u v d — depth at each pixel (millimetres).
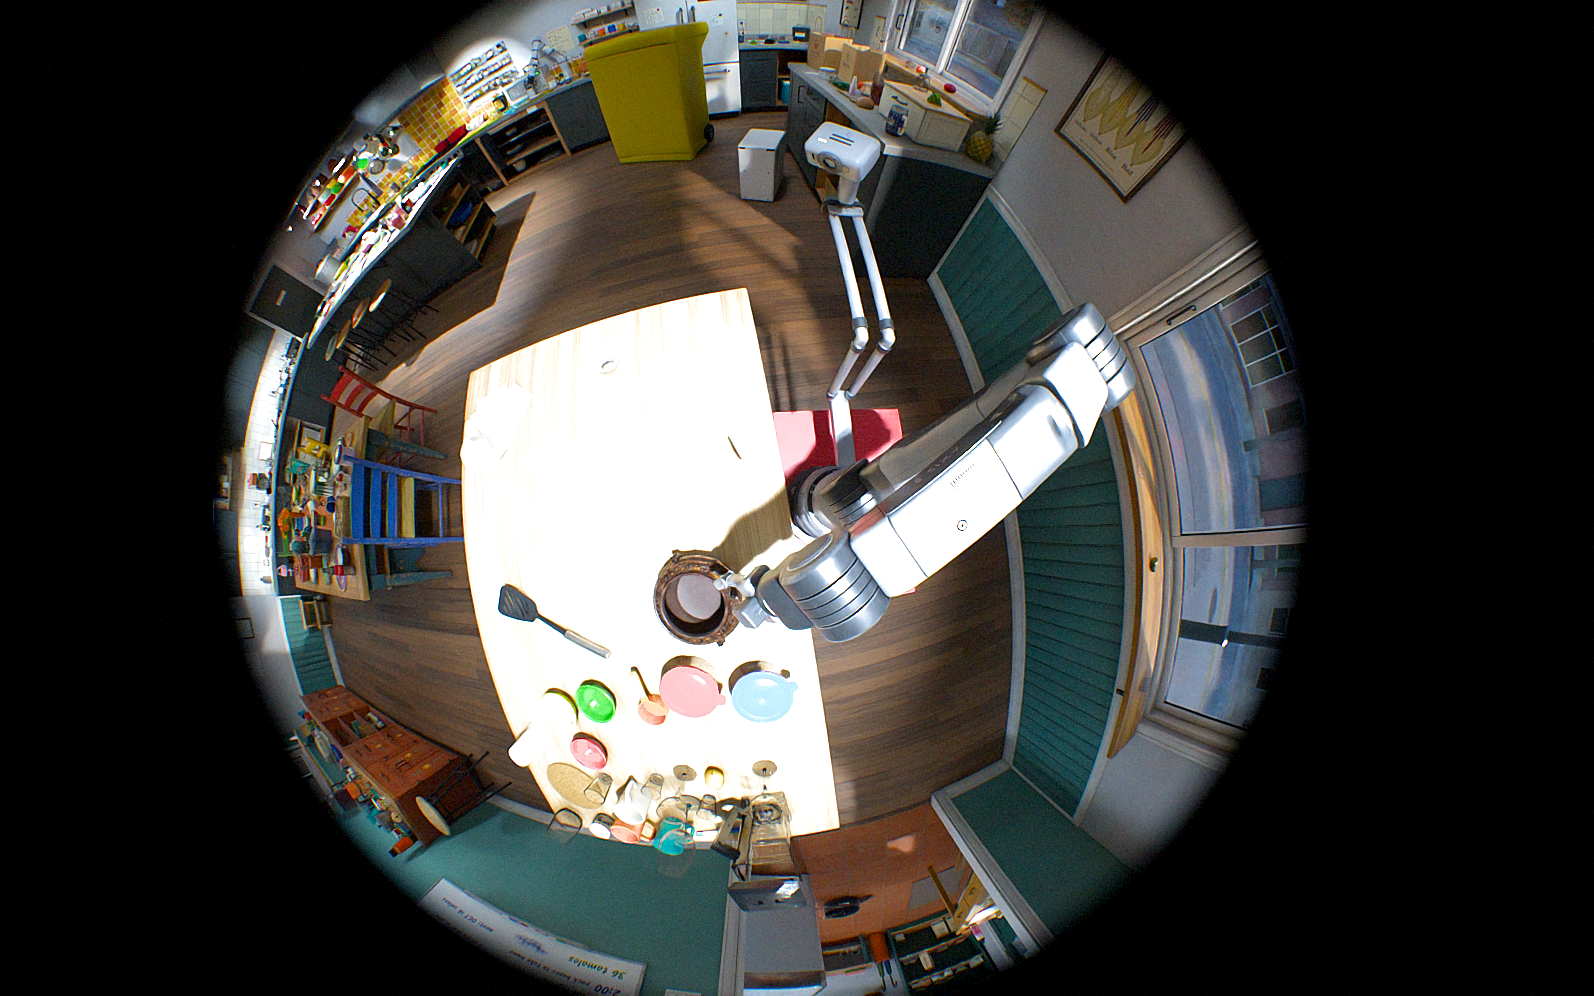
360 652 1228
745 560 612
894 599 1419
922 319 1637
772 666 581
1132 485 558
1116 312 565
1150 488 539
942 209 1087
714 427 649
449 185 1126
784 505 627
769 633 591
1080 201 484
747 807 489
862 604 174
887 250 1430
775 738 554
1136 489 542
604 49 685
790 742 552
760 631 592
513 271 1735
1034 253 826
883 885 1032
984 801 961
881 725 1315
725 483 633
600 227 1770
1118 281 503
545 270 1718
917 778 1243
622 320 689
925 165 837
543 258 1740
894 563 169
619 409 655
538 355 680
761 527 621
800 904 232
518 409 656
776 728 558
